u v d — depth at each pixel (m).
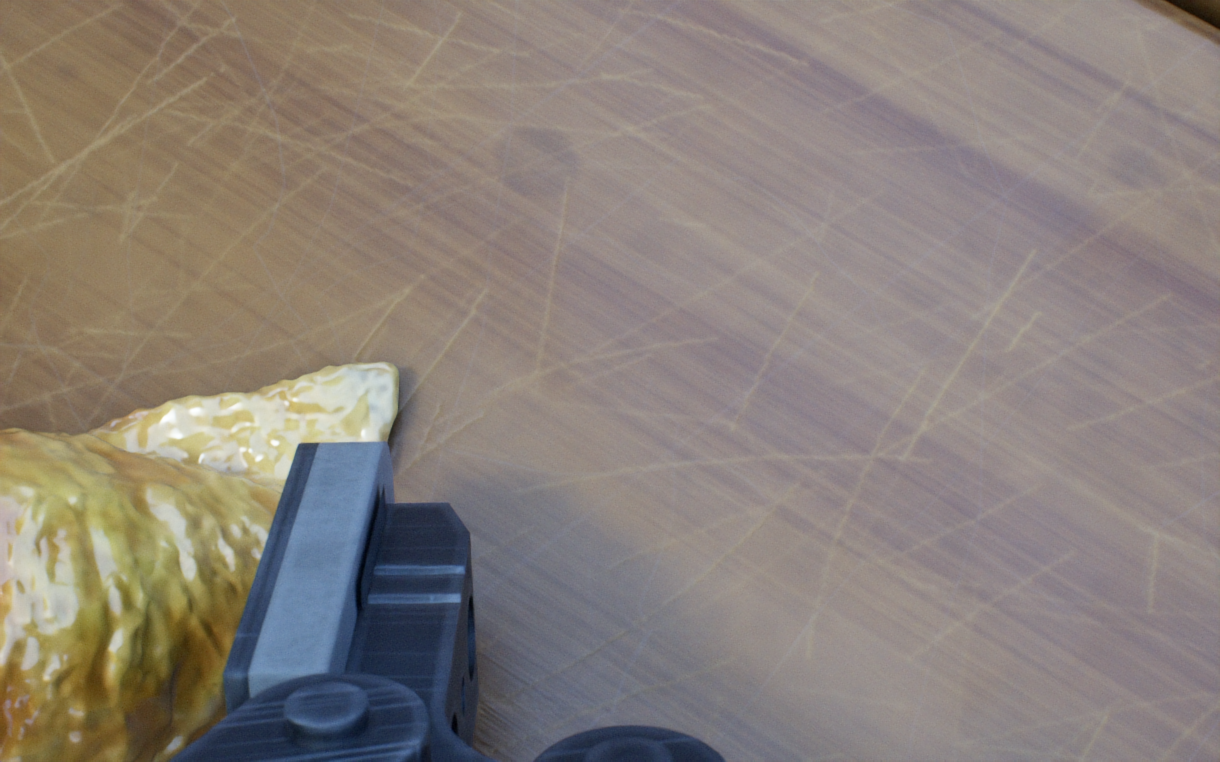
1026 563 0.186
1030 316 0.194
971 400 0.191
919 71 0.203
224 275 0.198
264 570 0.151
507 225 0.199
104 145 0.203
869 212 0.198
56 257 0.199
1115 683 0.182
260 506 0.180
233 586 0.174
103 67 0.206
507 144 0.202
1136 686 0.182
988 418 0.191
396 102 0.203
